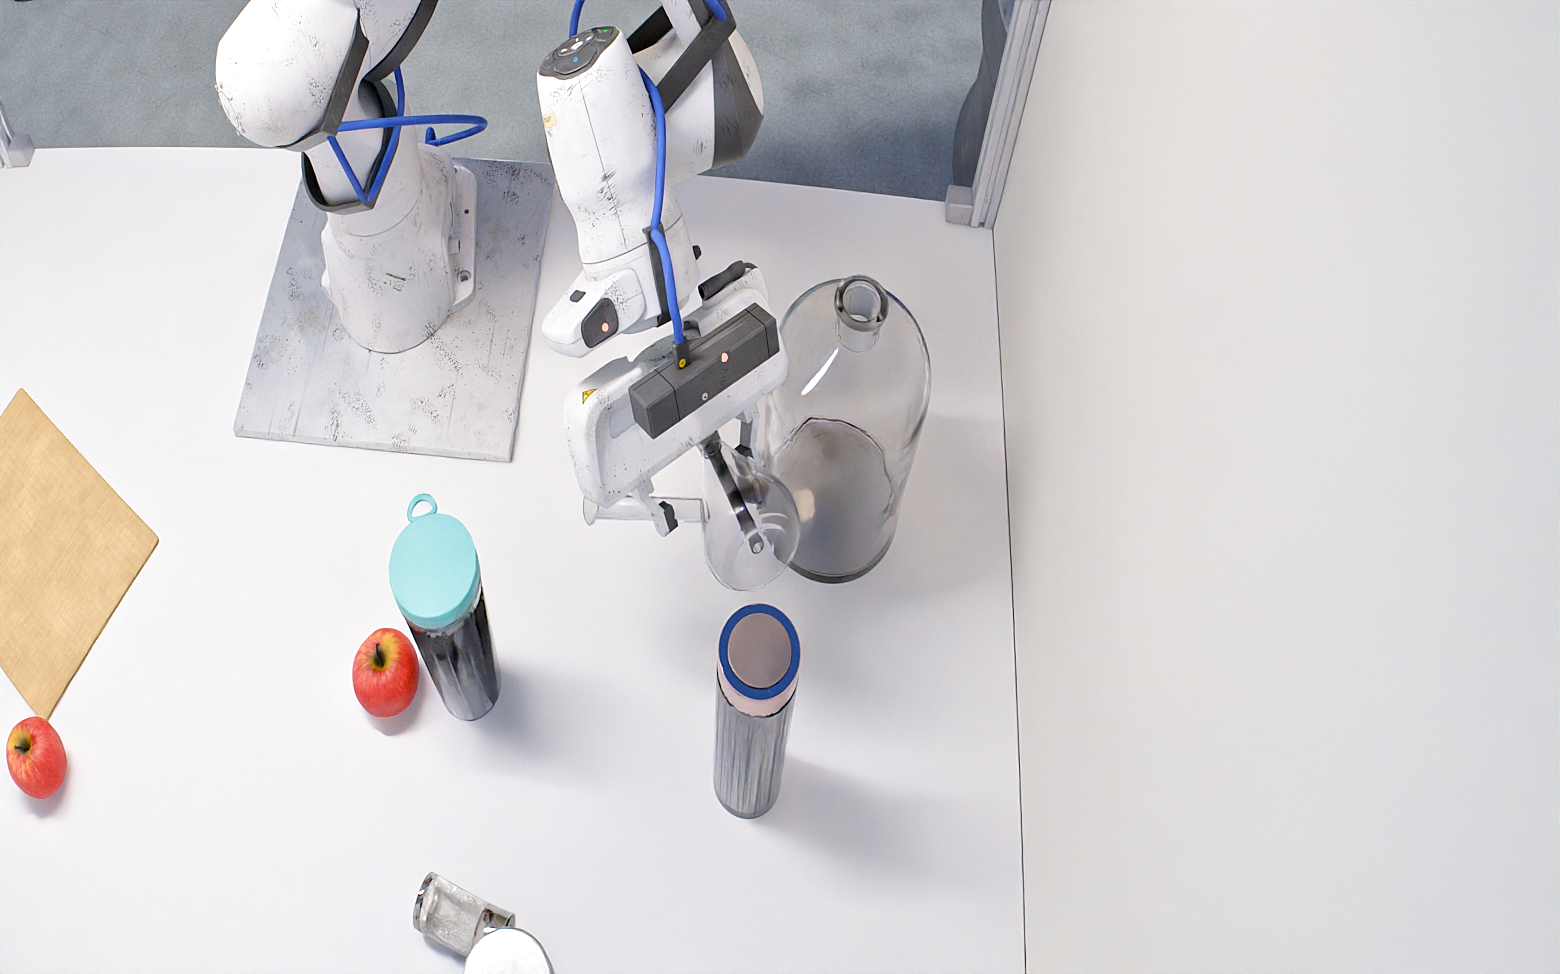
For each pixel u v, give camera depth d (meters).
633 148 0.882
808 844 1.092
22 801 1.011
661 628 1.168
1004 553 1.238
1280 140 0.624
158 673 1.089
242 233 1.323
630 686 1.140
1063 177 1.100
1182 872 0.709
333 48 0.963
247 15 0.933
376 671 1.059
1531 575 0.384
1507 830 0.385
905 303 1.361
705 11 0.910
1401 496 0.484
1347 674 0.523
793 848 1.089
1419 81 0.474
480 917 0.988
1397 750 0.472
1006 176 1.355
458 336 1.274
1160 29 0.833
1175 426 0.777
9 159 1.329
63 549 1.126
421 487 1.207
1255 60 0.660
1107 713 0.884
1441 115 0.456
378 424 1.219
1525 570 0.388
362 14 0.976
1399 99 0.492
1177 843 0.722
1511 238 0.404
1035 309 1.188
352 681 1.070
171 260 1.298
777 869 1.079
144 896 0.995
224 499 1.177
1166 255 0.809
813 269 1.369
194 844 1.024
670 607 1.178
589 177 0.880
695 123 0.956
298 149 1.012
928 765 1.135
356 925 1.015
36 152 1.355
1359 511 0.522
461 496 1.207
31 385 1.209
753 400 1.004
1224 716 0.665
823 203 1.412
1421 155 0.473
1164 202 0.816
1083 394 1.002
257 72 0.924
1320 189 0.574
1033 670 1.115
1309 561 0.571
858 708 1.153
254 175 1.361
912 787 1.124
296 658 1.114
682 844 1.081
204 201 1.339
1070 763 0.972
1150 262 0.843
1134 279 0.878
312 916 1.012
